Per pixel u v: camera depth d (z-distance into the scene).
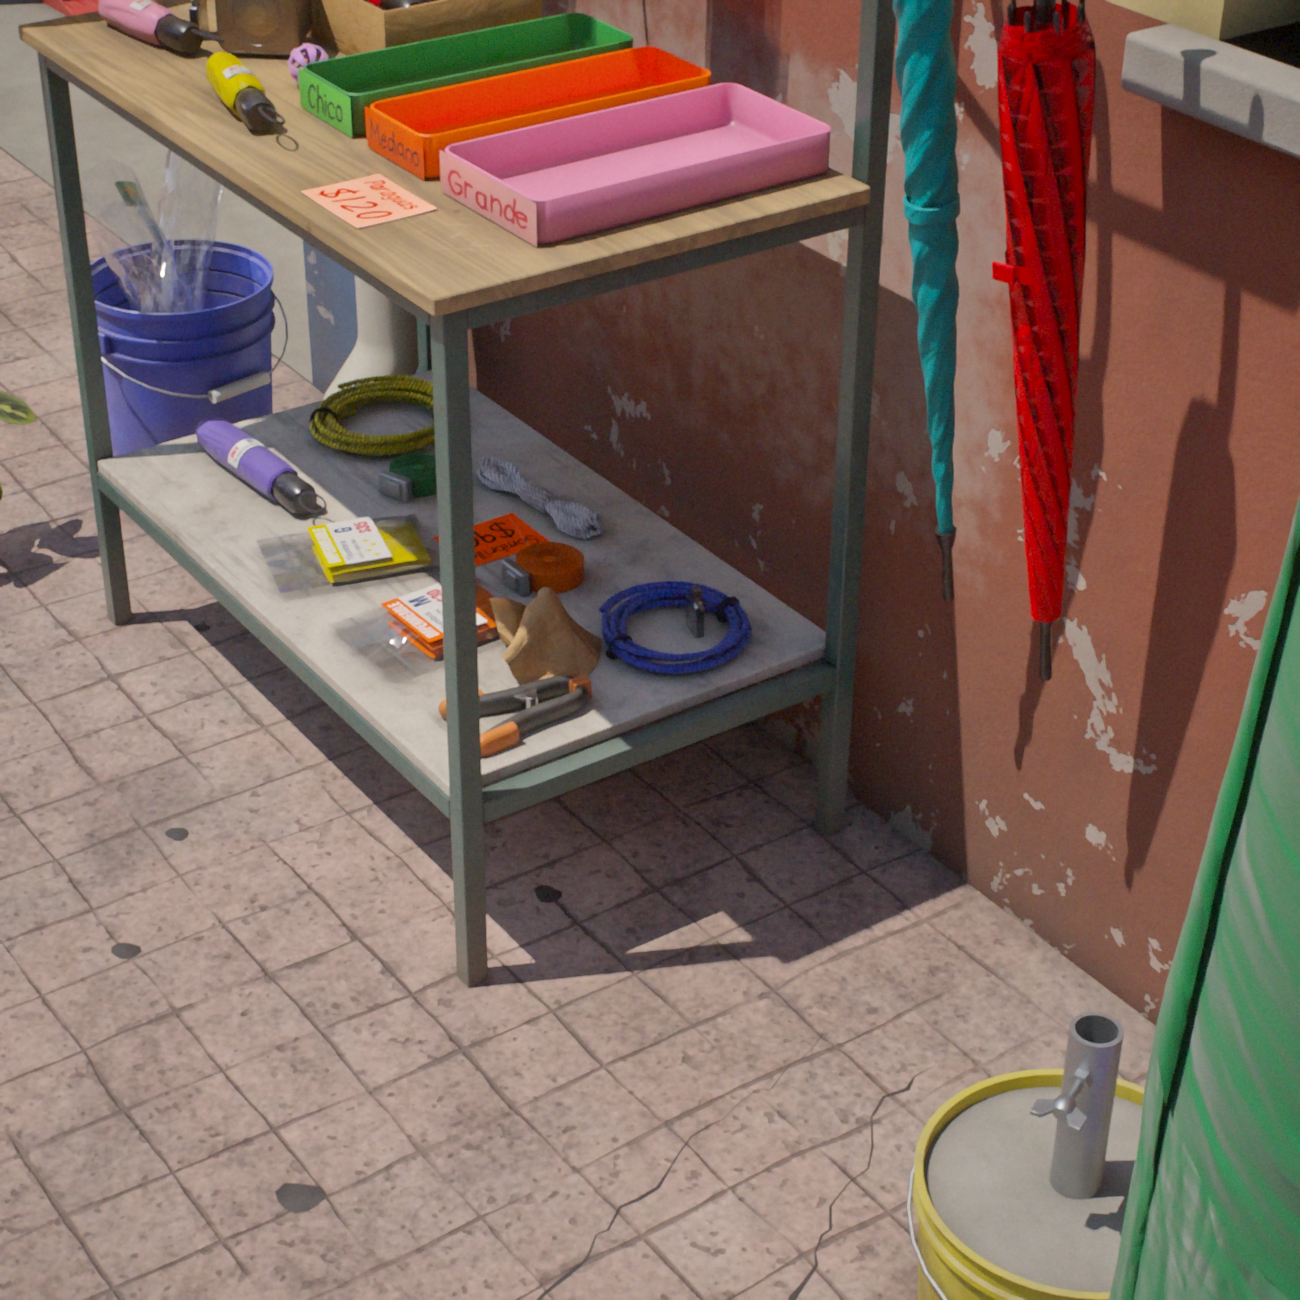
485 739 2.446
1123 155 2.152
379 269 2.163
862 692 2.743
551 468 2.996
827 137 2.337
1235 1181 0.529
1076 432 2.312
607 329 2.967
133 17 2.667
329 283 3.581
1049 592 2.224
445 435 2.186
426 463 2.951
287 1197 2.258
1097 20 2.129
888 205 2.446
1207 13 2.022
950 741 2.630
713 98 2.449
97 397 2.962
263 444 3.042
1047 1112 1.895
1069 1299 1.908
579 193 2.190
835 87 2.460
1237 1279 0.533
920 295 2.205
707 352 2.799
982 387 2.408
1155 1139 0.577
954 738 2.623
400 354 3.286
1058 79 1.918
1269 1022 0.511
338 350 3.624
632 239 2.214
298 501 2.863
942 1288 2.000
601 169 2.357
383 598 2.723
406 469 2.935
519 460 3.013
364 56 2.520
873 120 2.312
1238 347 2.105
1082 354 2.273
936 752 2.658
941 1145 2.062
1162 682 2.317
